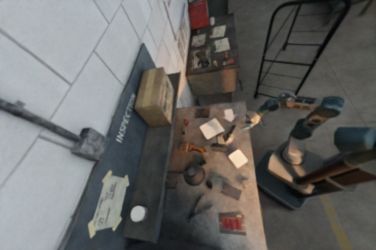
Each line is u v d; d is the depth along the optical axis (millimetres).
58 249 476
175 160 1289
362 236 1416
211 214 1016
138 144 861
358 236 1420
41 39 460
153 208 714
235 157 1122
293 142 1142
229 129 1285
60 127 467
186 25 2296
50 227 457
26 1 441
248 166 1096
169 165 1282
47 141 453
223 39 2152
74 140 515
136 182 806
